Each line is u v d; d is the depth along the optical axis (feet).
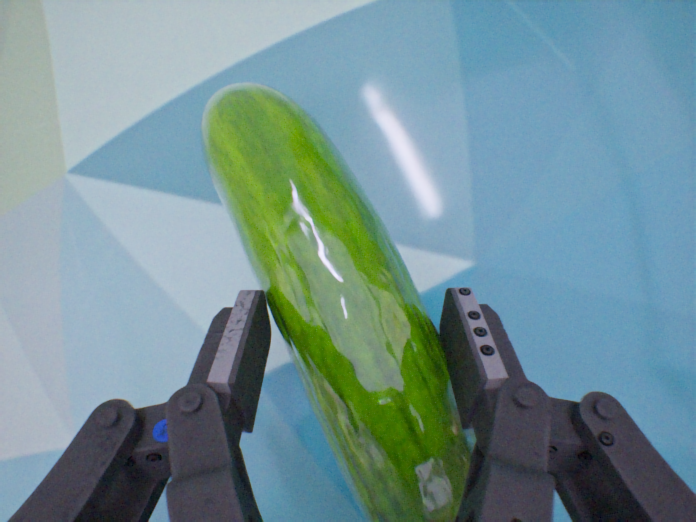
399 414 0.309
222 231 0.532
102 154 0.569
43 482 0.172
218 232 0.533
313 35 0.539
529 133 0.493
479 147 0.500
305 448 0.498
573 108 0.488
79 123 0.582
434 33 0.519
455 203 0.499
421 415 0.311
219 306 0.525
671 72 0.471
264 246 0.351
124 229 0.552
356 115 0.522
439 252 0.497
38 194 0.584
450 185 0.501
